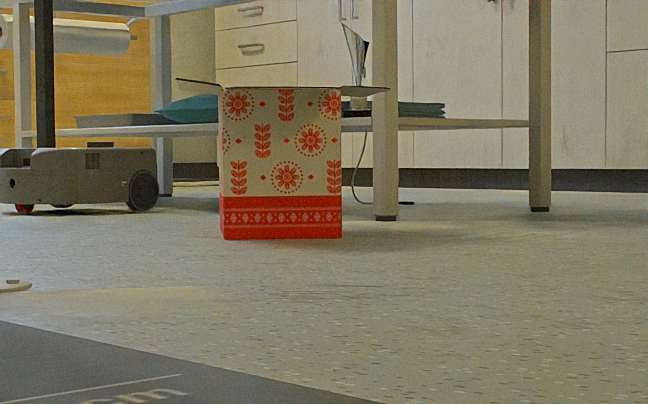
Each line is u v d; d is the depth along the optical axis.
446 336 0.927
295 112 1.972
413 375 0.767
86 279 1.374
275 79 5.257
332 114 1.980
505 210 2.876
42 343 0.885
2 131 4.565
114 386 0.719
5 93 4.569
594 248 1.743
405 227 2.265
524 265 1.494
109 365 0.790
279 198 1.976
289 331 0.960
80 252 1.754
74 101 4.772
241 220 1.971
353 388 0.726
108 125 3.368
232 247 1.822
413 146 4.642
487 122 2.699
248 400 0.675
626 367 0.788
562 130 4.101
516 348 0.868
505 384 0.734
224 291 1.242
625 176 3.988
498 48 4.300
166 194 3.959
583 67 4.026
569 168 4.086
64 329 0.982
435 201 3.430
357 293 1.214
